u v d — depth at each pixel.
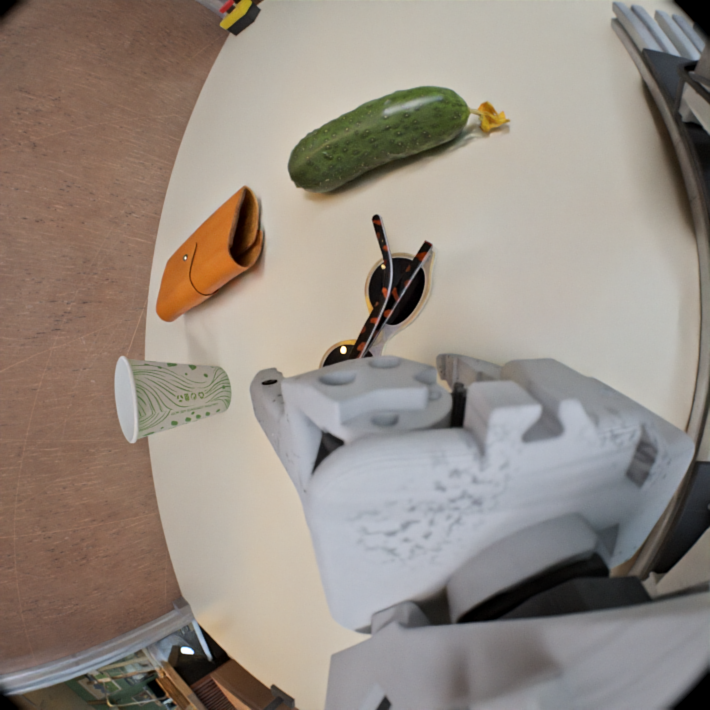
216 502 0.315
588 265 0.116
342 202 0.203
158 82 0.311
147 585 0.411
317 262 0.217
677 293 0.084
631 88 0.071
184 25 0.280
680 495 0.071
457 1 0.123
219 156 0.311
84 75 0.189
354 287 0.199
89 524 0.328
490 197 0.144
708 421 0.062
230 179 0.291
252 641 0.320
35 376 0.266
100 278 0.348
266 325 0.249
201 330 0.314
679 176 0.069
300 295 0.226
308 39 0.228
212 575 0.356
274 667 0.297
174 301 0.265
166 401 0.210
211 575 0.359
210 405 0.257
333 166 0.167
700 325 0.075
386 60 0.174
